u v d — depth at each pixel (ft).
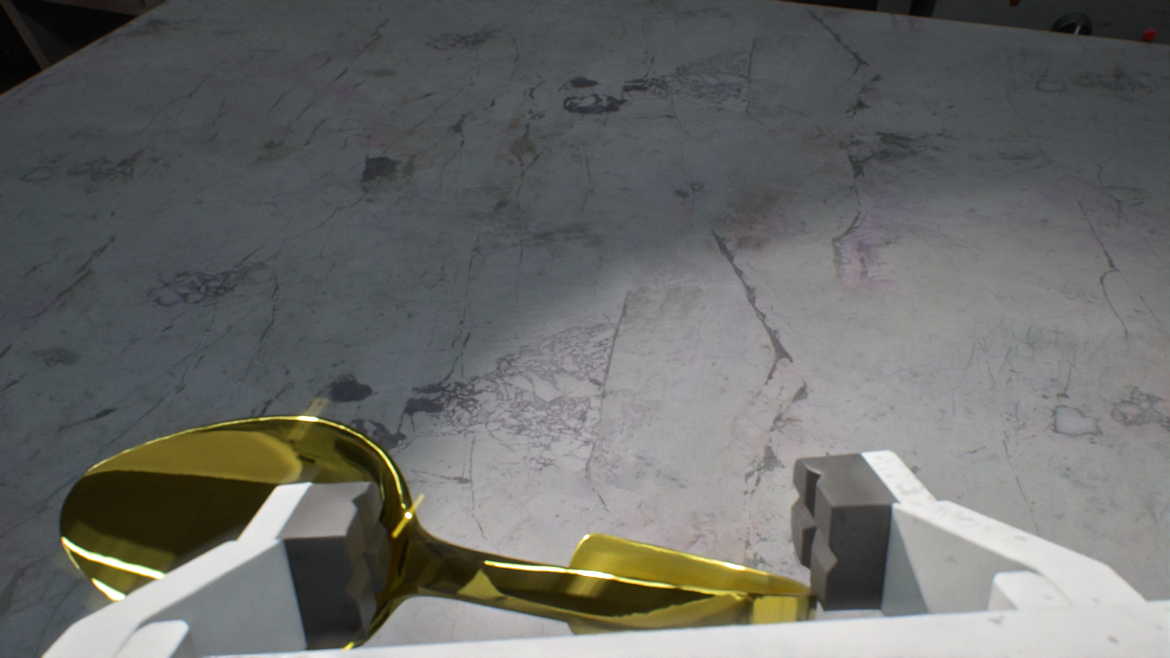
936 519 0.308
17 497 1.351
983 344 1.517
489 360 1.537
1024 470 1.311
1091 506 1.259
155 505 0.426
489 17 2.668
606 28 2.573
